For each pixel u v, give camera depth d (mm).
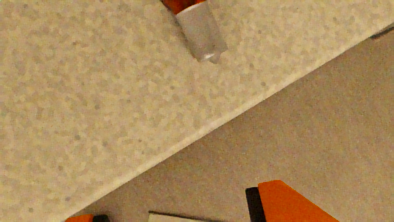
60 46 185
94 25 189
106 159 196
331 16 228
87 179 194
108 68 193
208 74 209
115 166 198
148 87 200
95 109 193
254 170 1148
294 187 1194
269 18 216
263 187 63
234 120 1115
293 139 1178
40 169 187
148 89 200
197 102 208
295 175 1191
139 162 202
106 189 199
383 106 1267
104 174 197
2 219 184
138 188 1049
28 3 180
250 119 1130
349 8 231
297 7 221
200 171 1098
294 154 1184
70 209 194
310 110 1187
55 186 190
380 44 1243
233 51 212
